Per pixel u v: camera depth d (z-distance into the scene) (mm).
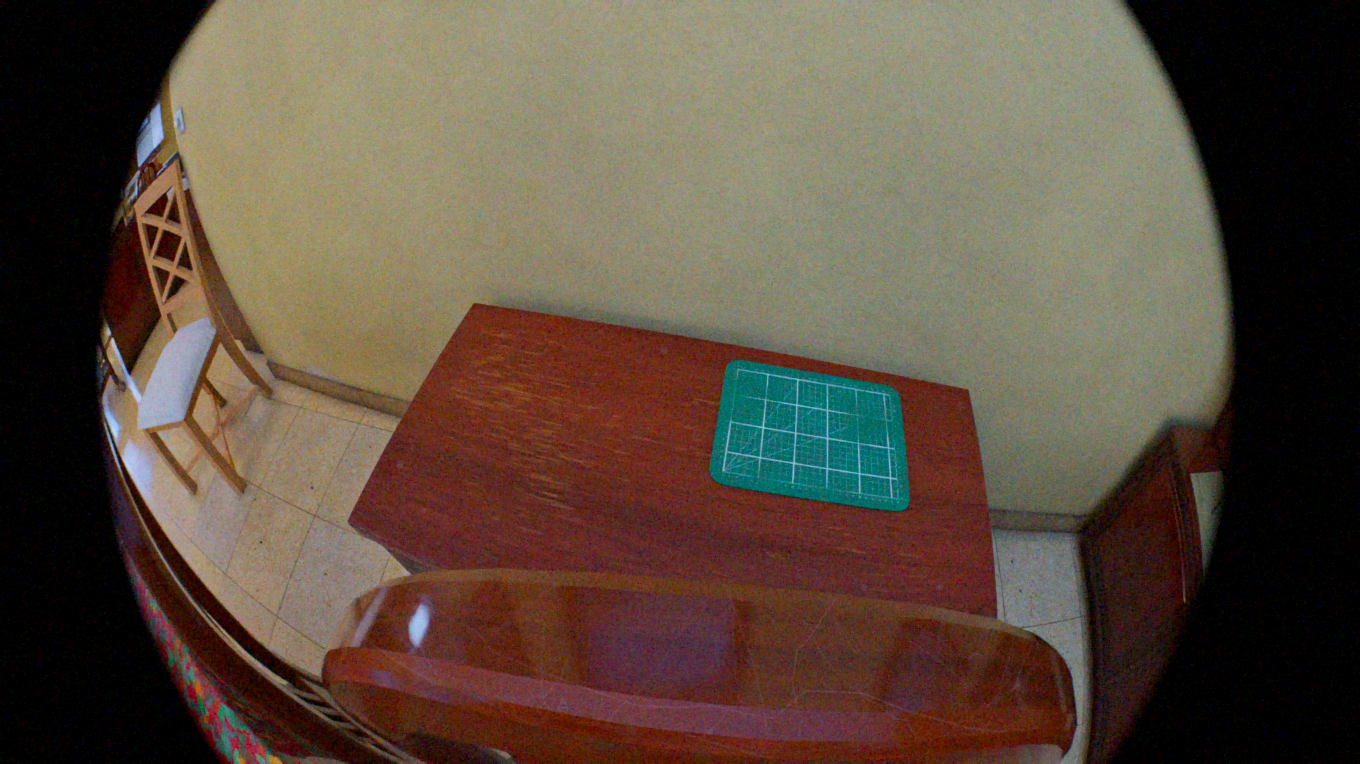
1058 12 341
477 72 617
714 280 804
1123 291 569
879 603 75
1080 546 1034
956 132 529
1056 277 613
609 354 813
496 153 714
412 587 91
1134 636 608
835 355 855
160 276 1787
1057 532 1080
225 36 521
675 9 516
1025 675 66
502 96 641
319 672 862
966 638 70
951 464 662
